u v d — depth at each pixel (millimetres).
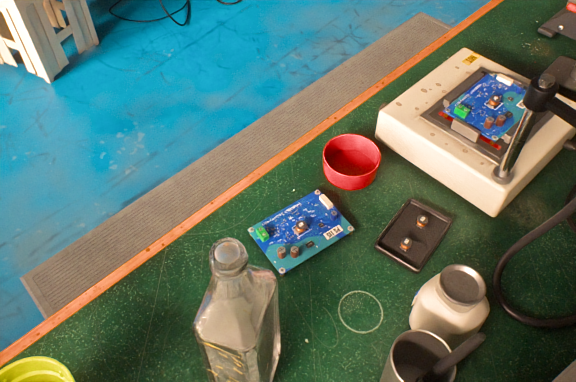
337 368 535
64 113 1974
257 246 637
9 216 1662
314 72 2059
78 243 1575
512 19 920
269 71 2077
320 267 613
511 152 572
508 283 587
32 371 480
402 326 561
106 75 2114
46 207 1678
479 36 893
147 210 1644
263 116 1904
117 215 1637
